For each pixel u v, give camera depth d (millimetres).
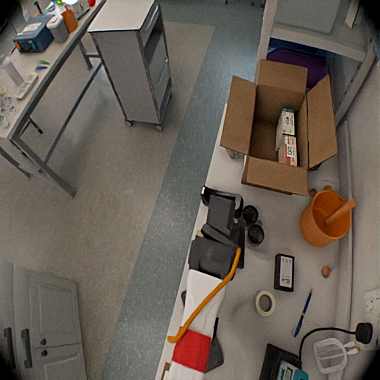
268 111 815
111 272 1588
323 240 589
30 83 1300
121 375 1315
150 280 1539
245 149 634
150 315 1448
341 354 474
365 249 522
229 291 635
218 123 2020
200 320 288
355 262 557
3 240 1782
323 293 600
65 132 2195
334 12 665
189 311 297
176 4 2956
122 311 1474
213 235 384
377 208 501
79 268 1622
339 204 613
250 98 708
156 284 1524
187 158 1906
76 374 1226
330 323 566
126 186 1860
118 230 1711
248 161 649
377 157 534
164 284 1519
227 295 631
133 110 1911
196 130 2015
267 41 680
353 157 679
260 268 650
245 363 557
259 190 748
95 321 1462
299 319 582
